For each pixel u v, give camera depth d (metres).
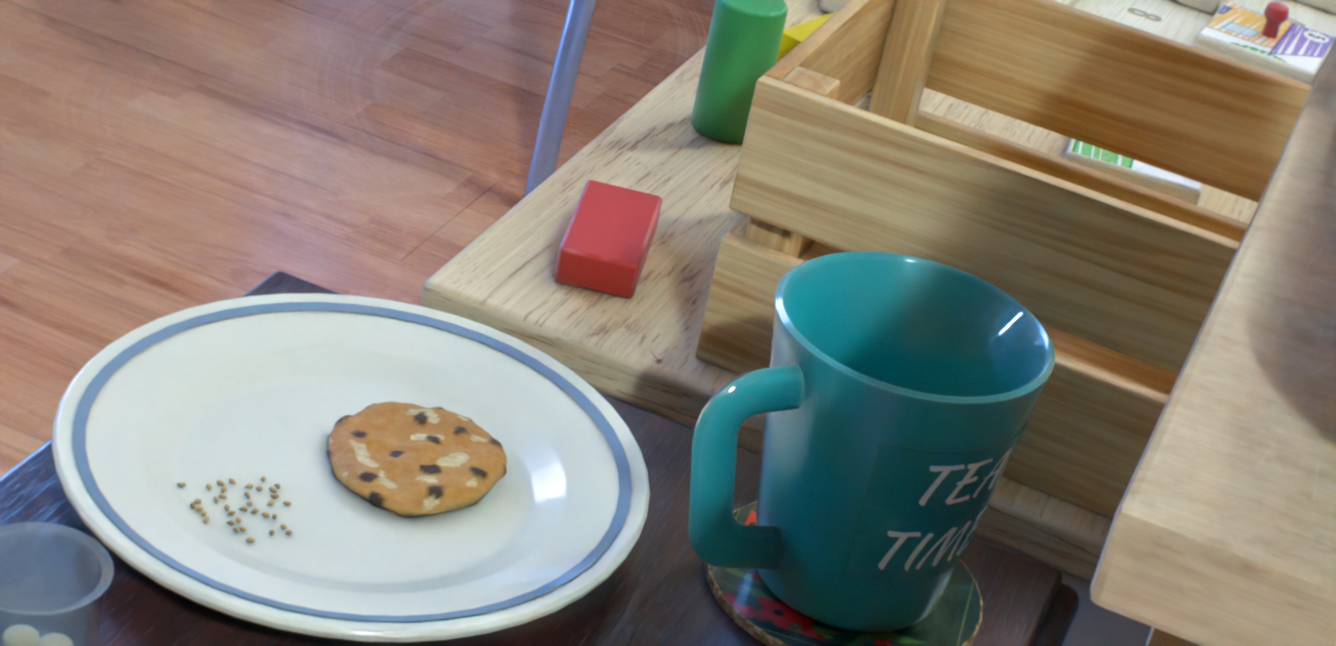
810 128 0.852
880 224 0.856
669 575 0.779
